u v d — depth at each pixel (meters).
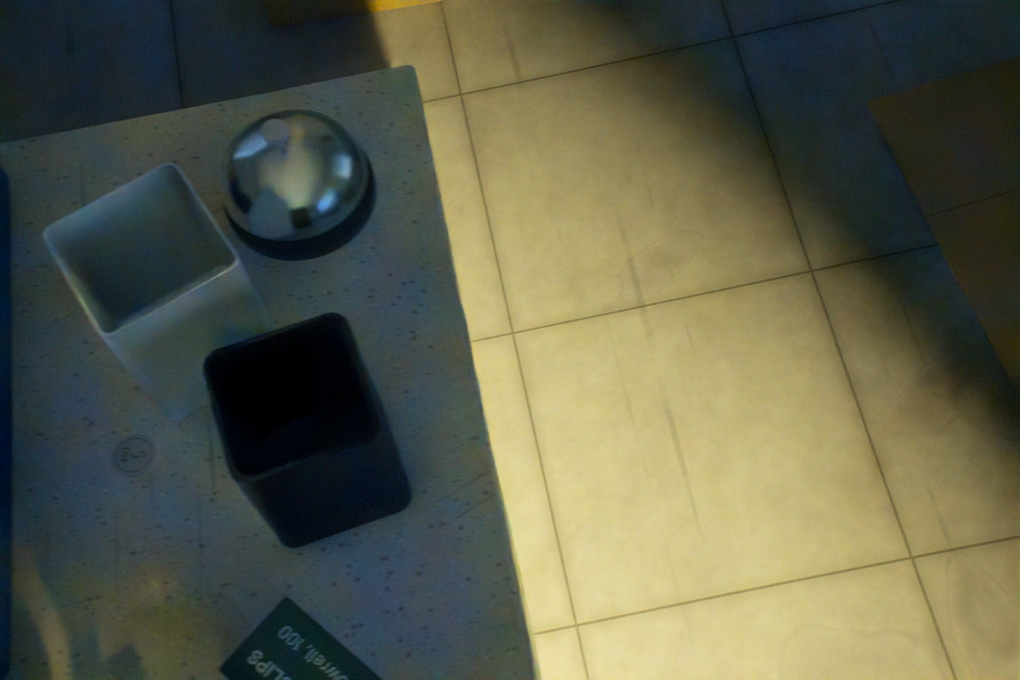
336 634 0.647
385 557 0.662
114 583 0.669
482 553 0.659
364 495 0.637
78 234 0.660
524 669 0.632
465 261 1.805
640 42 1.943
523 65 1.943
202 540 0.675
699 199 1.818
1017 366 1.667
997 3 1.917
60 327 0.737
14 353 0.732
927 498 1.605
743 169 1.833
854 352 1.697
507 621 0.643
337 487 0.619
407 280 0.732
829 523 1.601
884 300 1.726
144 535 0.678
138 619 0.659
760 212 1.800
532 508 1.641
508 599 0.648
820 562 1.581
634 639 1.559
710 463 1.647
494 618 0.644
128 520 0.683
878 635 1.539
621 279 1.773
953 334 1.697
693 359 1.712
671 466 1.650
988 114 1.832
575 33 1.961
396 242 0.743
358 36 1.992
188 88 1.975
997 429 1.637
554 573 1.602
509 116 1.906
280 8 1.976
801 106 1.870
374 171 0.766
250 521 0.677
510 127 1.897
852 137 1.840
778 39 1.924
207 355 0.613
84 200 0.773
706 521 1.615
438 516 0.669
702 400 1.686
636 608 1.575
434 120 1.913
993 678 1.509
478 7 1.997
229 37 2.011
